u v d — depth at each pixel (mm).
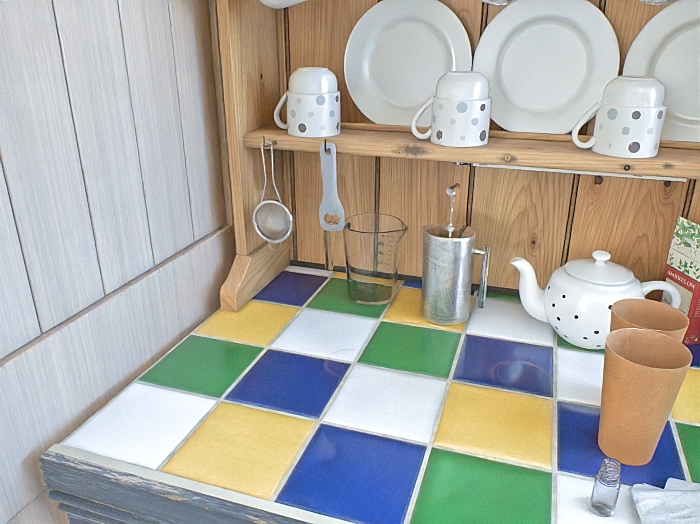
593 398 735
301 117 883
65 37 643
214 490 588
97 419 695
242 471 614
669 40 802
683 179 774
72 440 659
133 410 711
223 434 670
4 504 626
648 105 735
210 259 979
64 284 687
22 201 616
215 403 728
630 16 814
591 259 855
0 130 580
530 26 852
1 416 609
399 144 849
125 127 755
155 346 858
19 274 623
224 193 1019
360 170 1029
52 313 674
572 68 852
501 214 977
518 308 969
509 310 963
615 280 802
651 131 745
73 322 695
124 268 787
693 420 693
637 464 620
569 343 862
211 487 592
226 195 1019
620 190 903
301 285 1054
